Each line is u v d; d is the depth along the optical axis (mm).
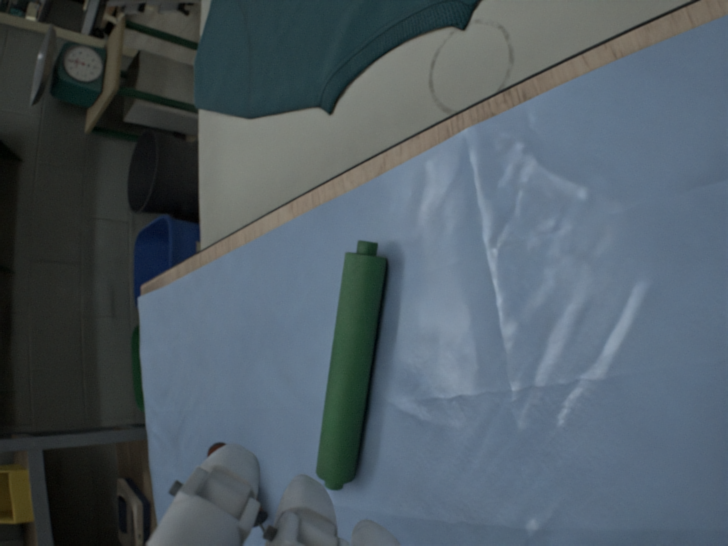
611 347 197
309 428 327
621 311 195
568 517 200
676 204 181
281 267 361
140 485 1535
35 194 1735
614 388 194
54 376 1646
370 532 113
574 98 215
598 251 204
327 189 333
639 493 181
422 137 279
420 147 279
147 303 530
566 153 217
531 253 225
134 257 1930
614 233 199
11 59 1738
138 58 1943
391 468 275
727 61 168
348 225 314
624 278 195
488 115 249
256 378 375
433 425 257
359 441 286
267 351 367
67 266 1775
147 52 1895
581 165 212
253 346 380
